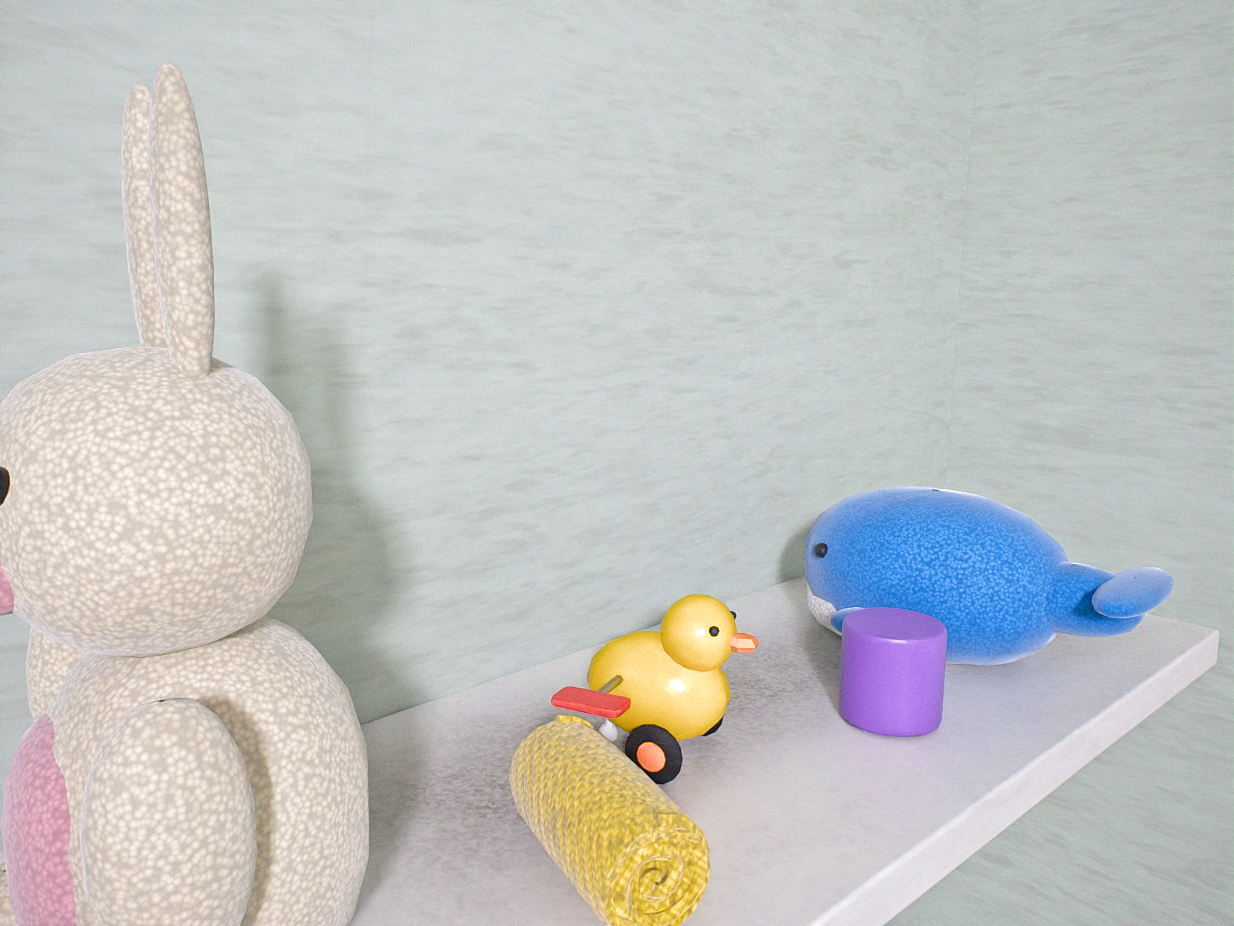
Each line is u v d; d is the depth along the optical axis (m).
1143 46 0.603
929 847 0.330
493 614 0.450
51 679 0.264
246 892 0.202
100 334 0.323
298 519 0.226
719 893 0.300
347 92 0.370
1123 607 0.409
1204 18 0.580
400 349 0.399
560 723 0.325
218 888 0.194
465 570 0.436
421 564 0.420
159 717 0.191
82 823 0.191
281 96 0.353
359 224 0.380
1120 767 0.663
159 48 0.325
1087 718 0.420
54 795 0.215
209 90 0.337
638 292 0.486
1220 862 0.629
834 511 0.504
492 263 0.424
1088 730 0.416
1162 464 0.623
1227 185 0.581
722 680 0.368
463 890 0.300
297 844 0.223
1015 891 0.727
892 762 0.380
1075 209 0.640
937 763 0.380
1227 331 0.590
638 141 0.473
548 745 0.314
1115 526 0.646
